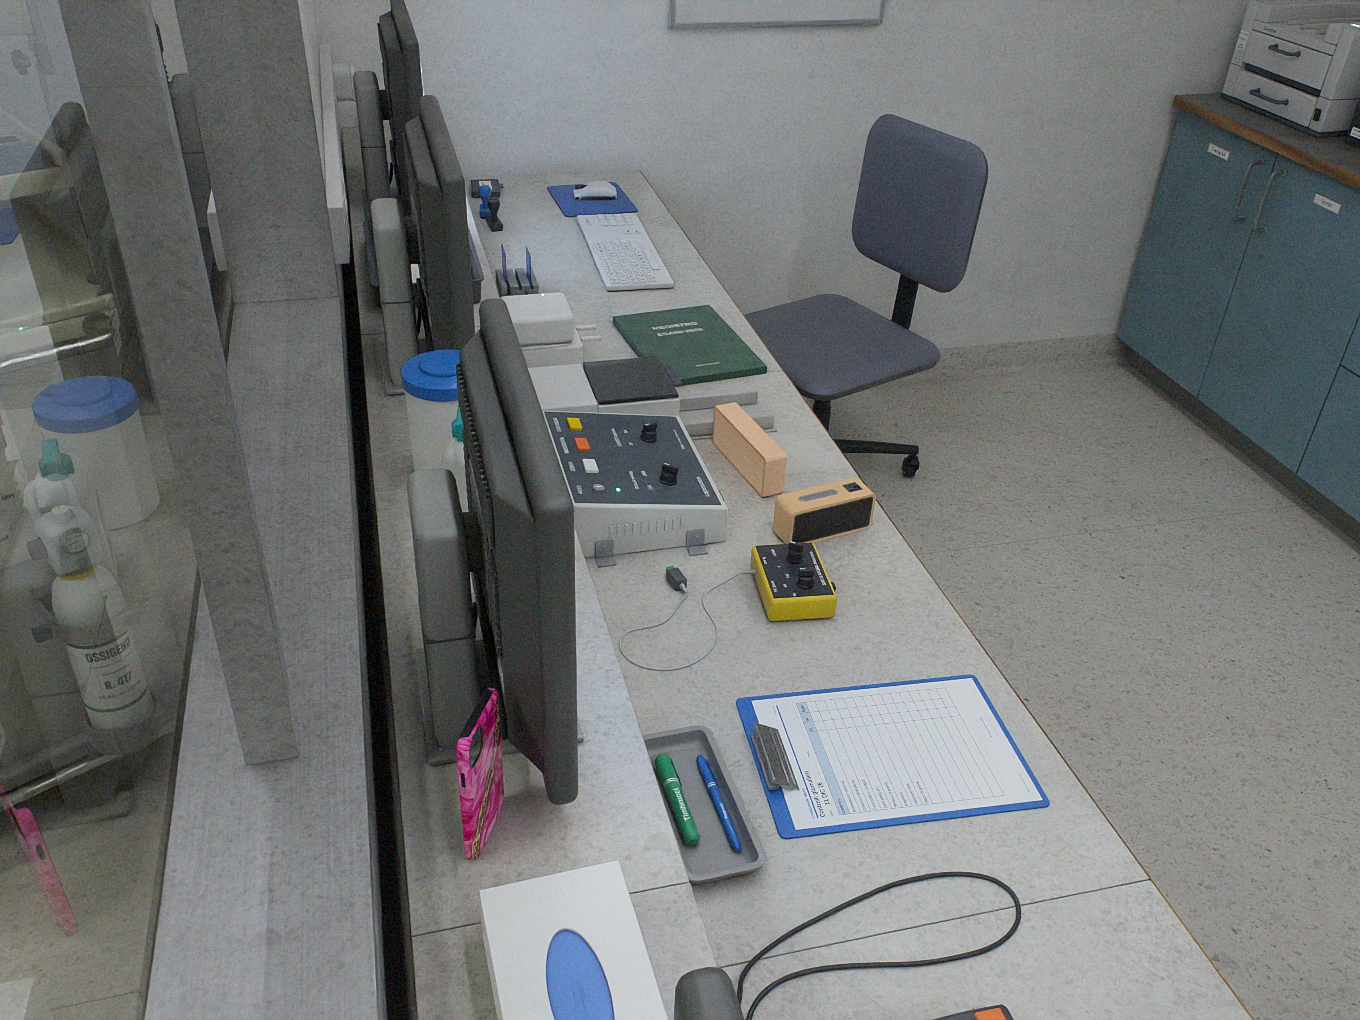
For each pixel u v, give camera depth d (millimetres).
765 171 3387
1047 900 1256
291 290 1934
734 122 3284
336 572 1335
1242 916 2170
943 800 1359
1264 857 2287
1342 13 3389
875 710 1479
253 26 1710
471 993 983
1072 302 3919
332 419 1623
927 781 1383
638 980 929
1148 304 3822
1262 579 3045
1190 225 3591
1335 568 3098
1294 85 3291
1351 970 2087
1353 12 3396
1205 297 3561
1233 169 3393
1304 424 3238
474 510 1178
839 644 1590
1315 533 3232
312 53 2270
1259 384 3384
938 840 1315
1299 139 3194
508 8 2974
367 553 1963
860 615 1644
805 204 3476
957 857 1296
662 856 1107
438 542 1076
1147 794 2409
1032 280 3830
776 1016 1129
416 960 1007
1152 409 3798
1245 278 3392
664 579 1696
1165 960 1199
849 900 1238
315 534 1395
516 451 1025
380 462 1670
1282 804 2402
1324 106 3174
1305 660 2782
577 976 931
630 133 3226
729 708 1478
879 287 3697
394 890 1527
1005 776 1394
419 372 1537
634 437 1878
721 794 1353
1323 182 3088
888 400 3787
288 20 1717
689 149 3293
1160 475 3458
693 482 1790
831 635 1605
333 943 936
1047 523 3225
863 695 1501
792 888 1253
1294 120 3277
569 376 2000
